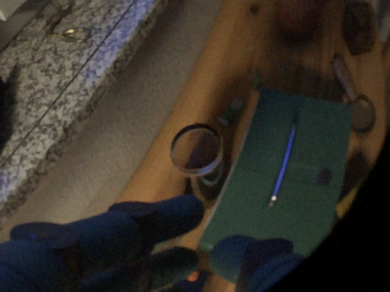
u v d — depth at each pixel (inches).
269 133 12.78
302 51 19.47
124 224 4.09
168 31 18.21
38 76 12.30
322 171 9.31
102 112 13.62
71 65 12.20
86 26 14.02
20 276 2.06
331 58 17.44
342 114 10.96
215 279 9.65
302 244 6.97
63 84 11.46
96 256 3.29
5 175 8.65
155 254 4.77
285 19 20.02
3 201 7.81
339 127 10.53
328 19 20.40
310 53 18.92
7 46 14.93
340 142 9.85
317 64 17.82
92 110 10.87
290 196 9.43
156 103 18.43
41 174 9.02
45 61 12.96
